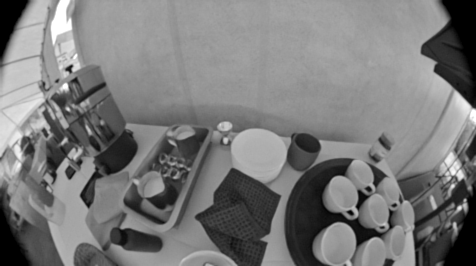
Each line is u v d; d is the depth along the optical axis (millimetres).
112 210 191
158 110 617
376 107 357
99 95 211
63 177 227
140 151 396
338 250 129
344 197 215
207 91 503
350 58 286
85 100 168
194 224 225
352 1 143
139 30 325
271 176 274
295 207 240
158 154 333
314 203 239
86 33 263
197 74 456
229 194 279
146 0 236
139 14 274
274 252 174
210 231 203
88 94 156
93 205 187
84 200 196
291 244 171
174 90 520
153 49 389
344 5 169
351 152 350
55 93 81
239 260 145
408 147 393
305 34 288
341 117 457
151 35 346
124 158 331
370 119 405
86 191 220
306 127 531
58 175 220
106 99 241
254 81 440
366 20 165
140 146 417
